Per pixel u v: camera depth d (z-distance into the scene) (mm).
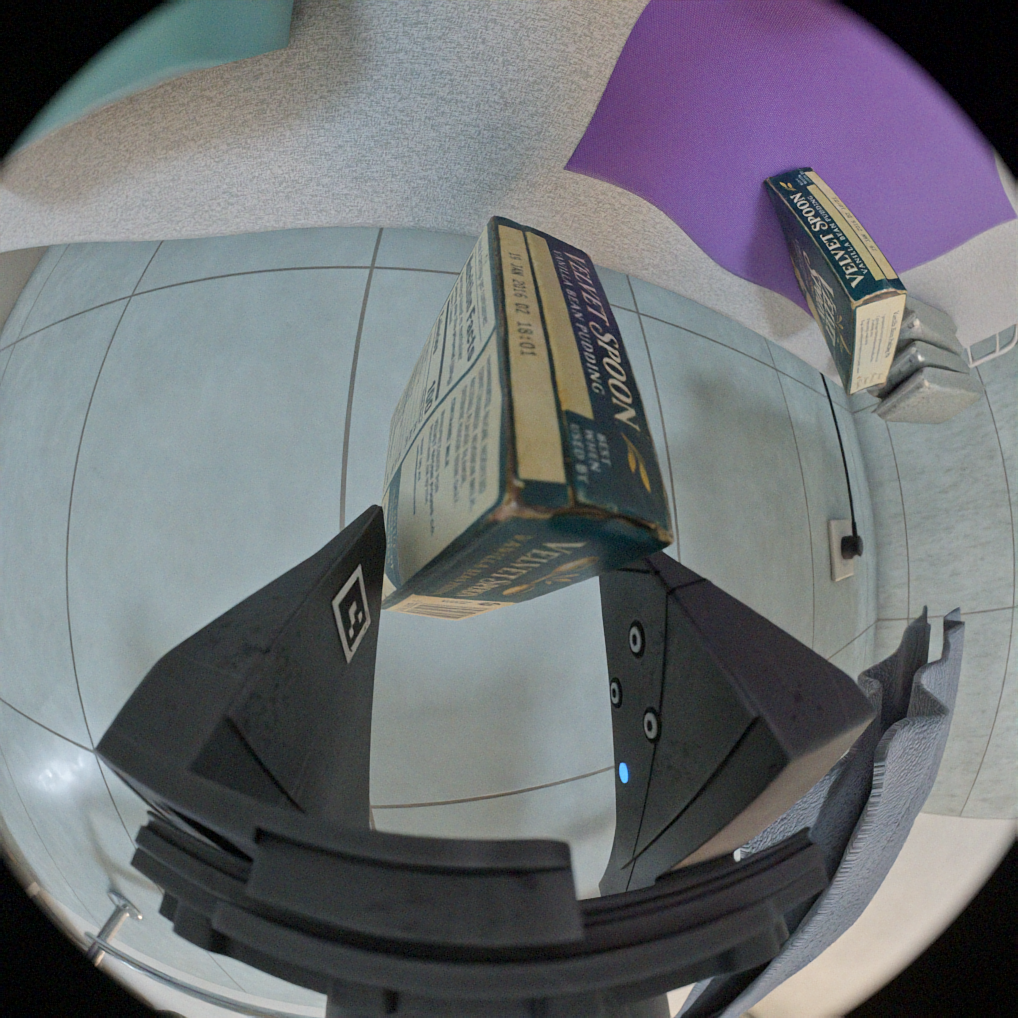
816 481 390
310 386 228
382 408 241
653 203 141
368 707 79
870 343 103
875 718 104
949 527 291
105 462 167
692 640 51
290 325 229
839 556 375
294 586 59
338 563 69
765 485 345
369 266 255
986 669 155
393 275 260
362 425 235
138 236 96
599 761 241
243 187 104
